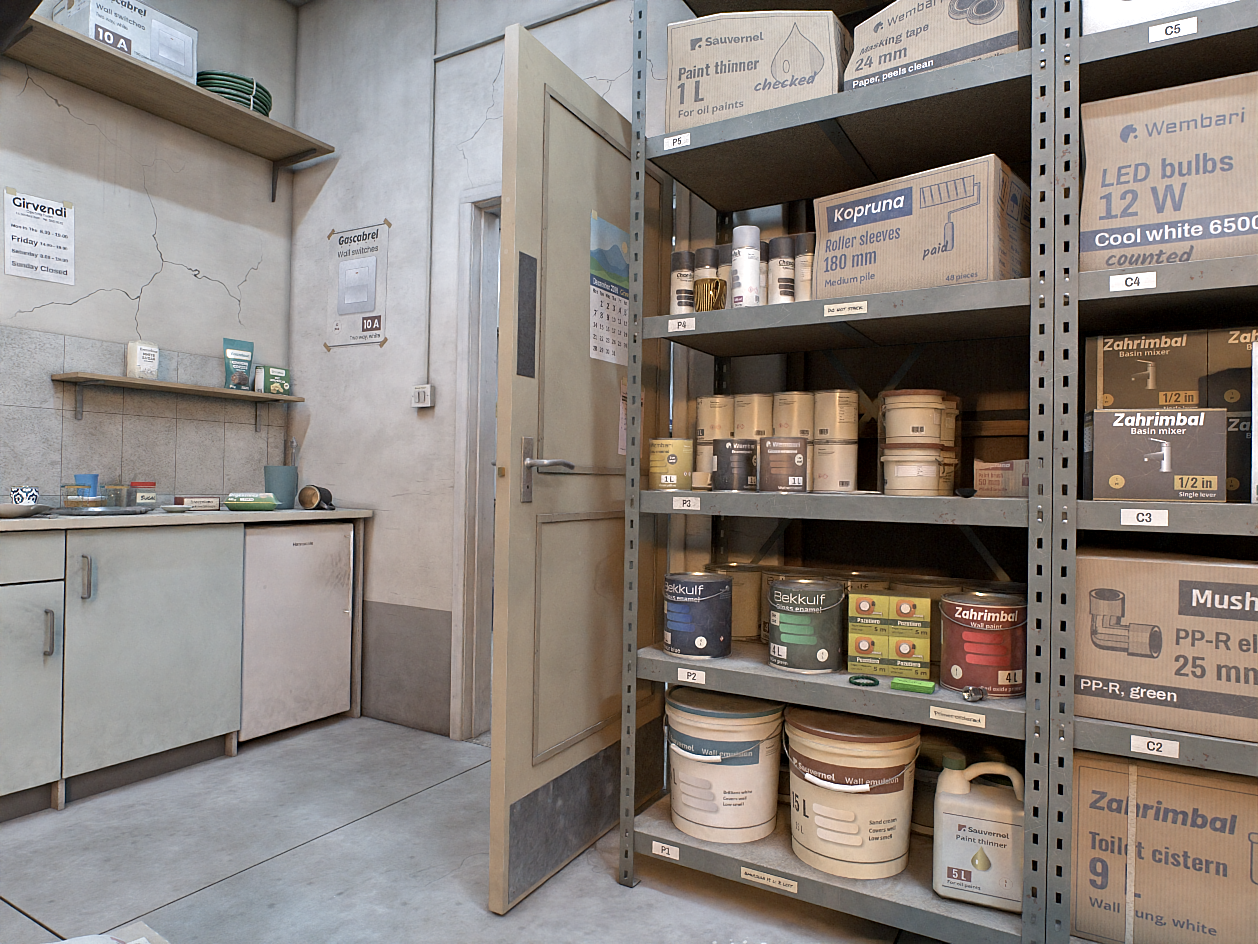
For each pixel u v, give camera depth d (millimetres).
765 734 1845
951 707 1532
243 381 3179
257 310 3371
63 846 2032
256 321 3367
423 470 3066
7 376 2578
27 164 2627
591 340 2066
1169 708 1366
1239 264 1312
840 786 1657
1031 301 1469
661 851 1849
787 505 1709
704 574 2016
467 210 2958
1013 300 1489
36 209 2651
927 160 1970
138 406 2940
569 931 1698
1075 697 1446
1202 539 1867
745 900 1838
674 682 1841
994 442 2104
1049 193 1457
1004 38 1544
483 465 3003
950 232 1586
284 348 3486
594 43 2693
